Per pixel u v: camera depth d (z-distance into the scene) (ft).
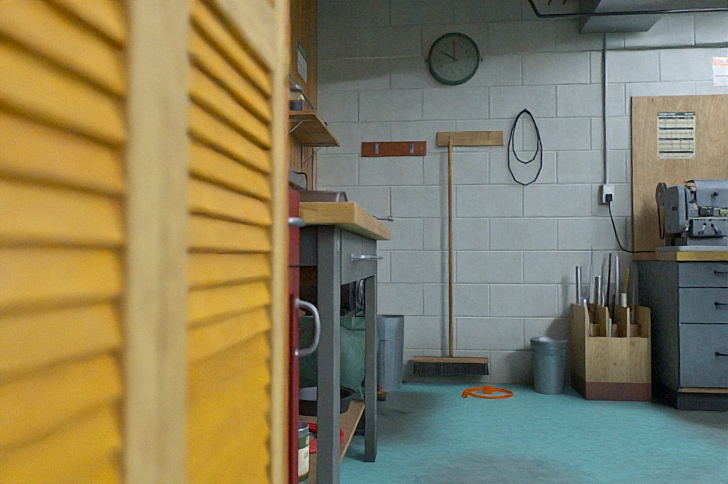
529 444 8.361
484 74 12.619
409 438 8.633
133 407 1.224
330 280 4.378
